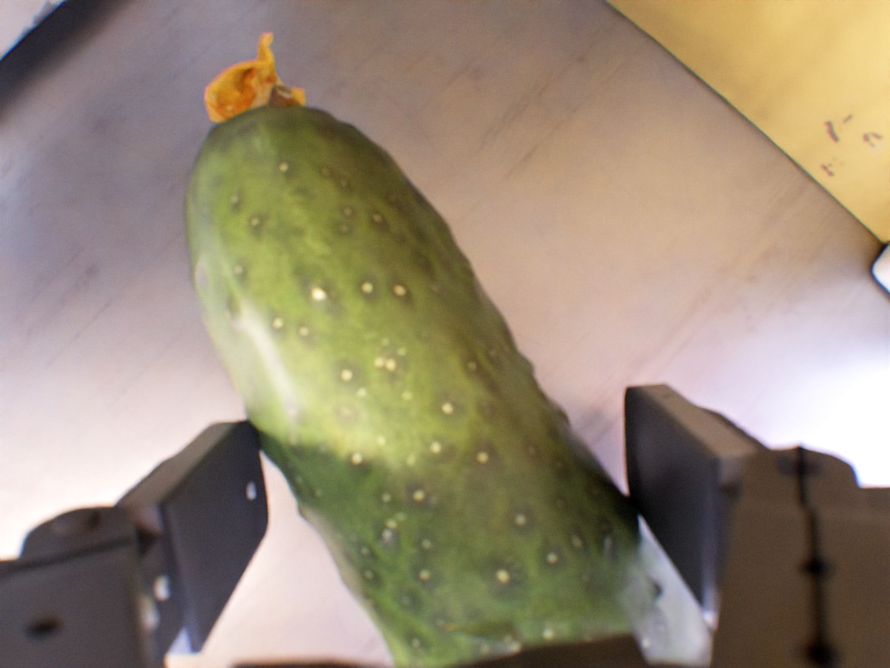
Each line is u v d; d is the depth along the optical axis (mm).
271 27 151
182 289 140
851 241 137
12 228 144
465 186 142
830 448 130
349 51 149
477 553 84
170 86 149
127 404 136
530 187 141
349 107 146
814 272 136
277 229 94
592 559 87
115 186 145
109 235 143
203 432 101
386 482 86
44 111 149
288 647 127
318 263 92
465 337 98
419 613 85
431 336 93
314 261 92
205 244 101
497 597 82
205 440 96
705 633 94
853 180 129
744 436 88
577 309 137
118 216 144
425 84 146
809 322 134
